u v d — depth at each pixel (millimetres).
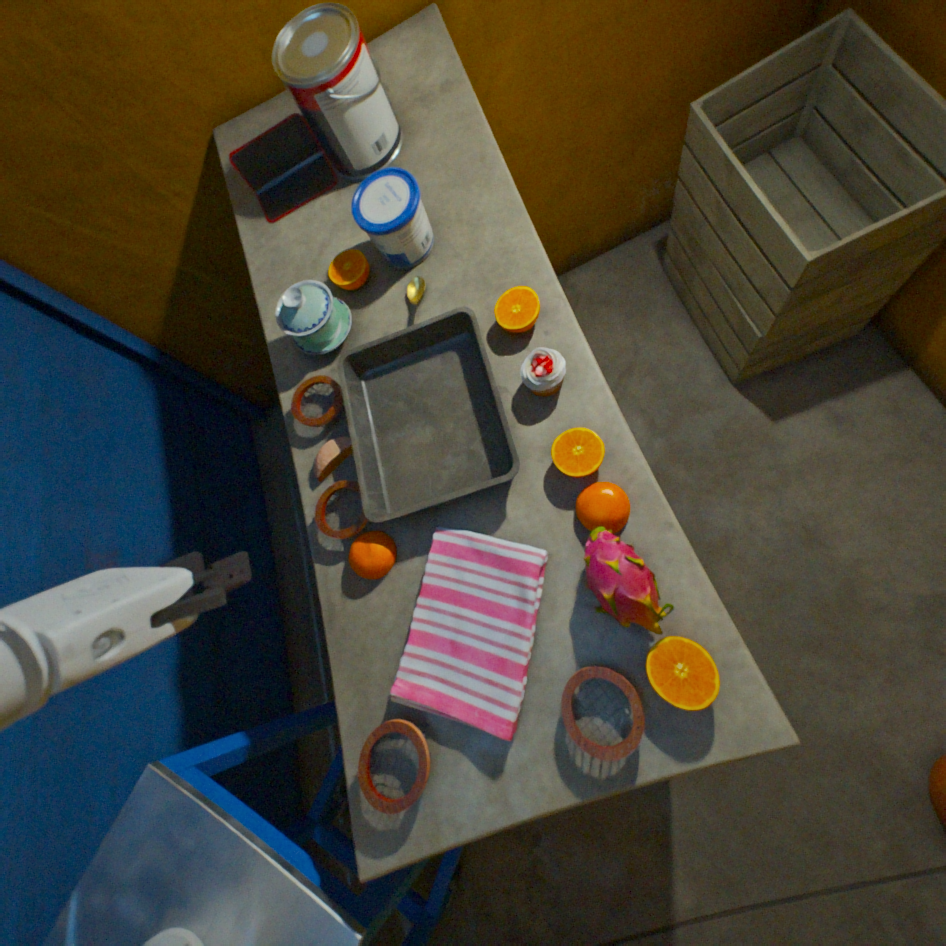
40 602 385
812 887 1157
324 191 947
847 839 1165
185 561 501
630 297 1684
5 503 1035
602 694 580
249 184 974
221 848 678
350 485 720
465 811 584
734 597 1340
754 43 1313
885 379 1412
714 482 1436
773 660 1281
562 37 1140
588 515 618
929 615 1240
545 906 1261
